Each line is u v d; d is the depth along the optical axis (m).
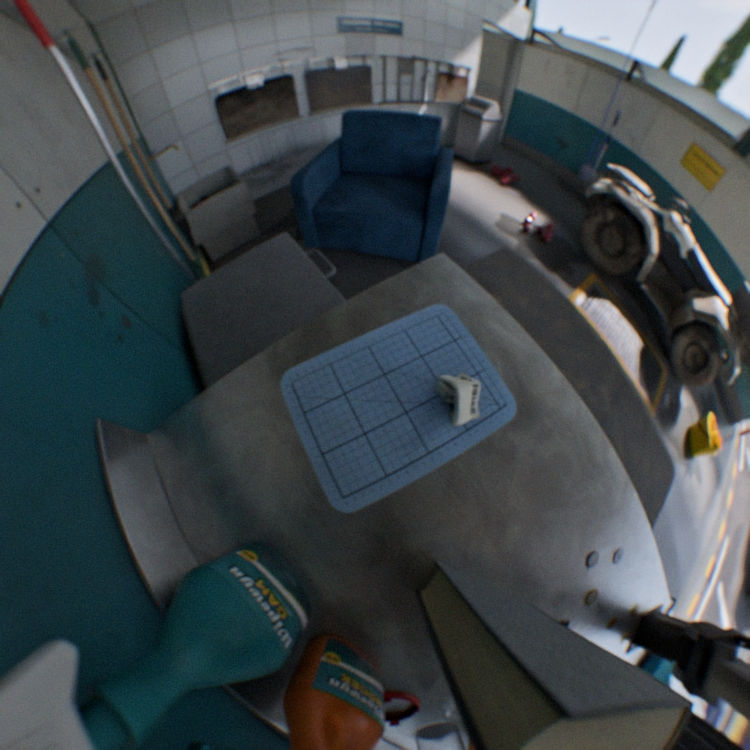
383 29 0.718
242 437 0.264
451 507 0.234
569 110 1.323
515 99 1.796
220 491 0.240
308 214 1.158
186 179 1.314
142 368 0.341
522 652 0.057
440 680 0.145
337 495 0.238
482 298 0.331
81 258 0.212
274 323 0.556
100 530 0.115
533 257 1.549
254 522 0.229
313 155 1.824
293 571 0.210
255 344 0.537
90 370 0.203
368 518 0.233
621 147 1.134
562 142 1.840
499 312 0.322
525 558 0.206
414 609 0.192
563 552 0.202
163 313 0.528
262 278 0.612
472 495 0.238
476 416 0.265
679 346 1.038
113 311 0.300
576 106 1.184
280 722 0.067
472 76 1.422
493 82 1.733
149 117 0.630
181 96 0.656
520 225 1.703
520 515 0.226
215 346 0.538
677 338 1.035
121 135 0.284
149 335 0.413
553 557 0.202
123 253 0.385
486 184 1.971
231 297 0.593
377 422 0.266
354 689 0.102
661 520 0.777
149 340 0.405
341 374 0.287
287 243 0.663
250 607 0.119
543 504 0.228
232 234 1.499
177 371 0.476
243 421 0.271
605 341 1.283
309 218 1.183
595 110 1.010
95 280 0.255
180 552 0.191
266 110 1.183
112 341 0.275
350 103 1.451
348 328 0.314
